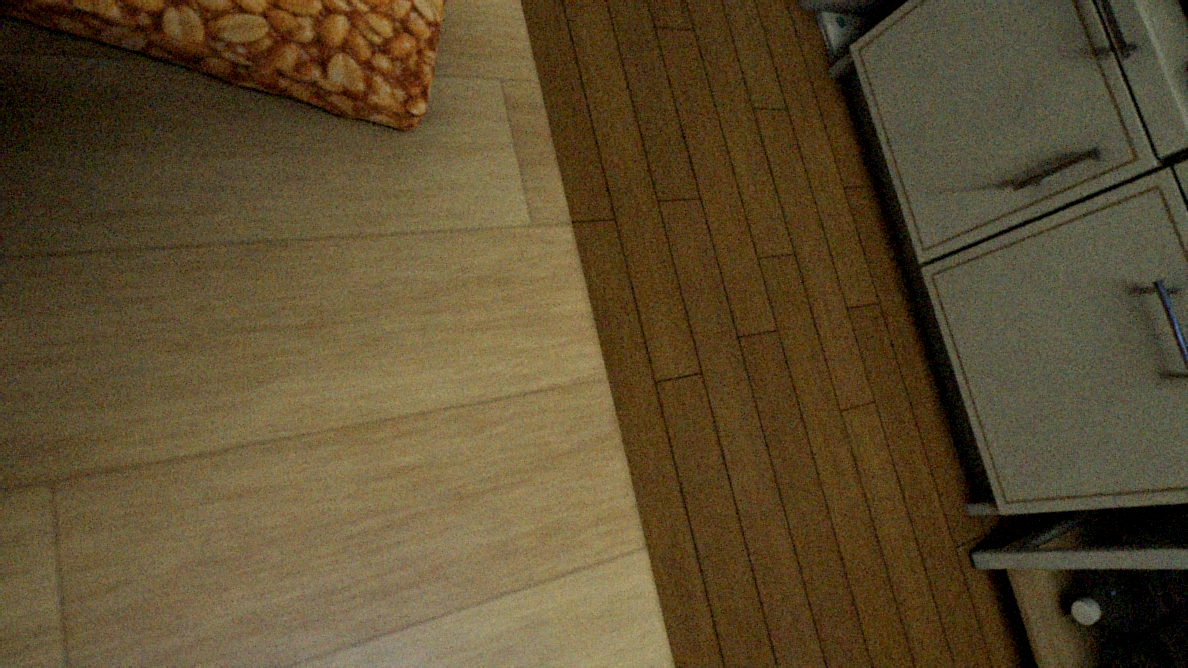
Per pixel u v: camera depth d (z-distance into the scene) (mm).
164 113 170
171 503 150
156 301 158
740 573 1008
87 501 143
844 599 1078
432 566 170
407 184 193
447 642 167
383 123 191
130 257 158
